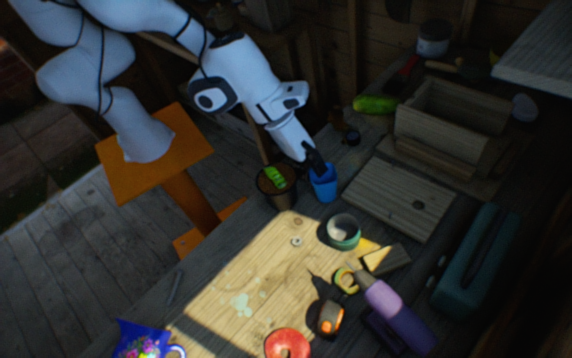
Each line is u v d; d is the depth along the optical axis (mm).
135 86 2309
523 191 785
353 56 1552
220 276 794
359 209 836
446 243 743
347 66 1691
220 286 779
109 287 1809
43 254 2029
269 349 658
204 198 1423
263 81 636
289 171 818
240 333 706
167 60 2388
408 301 684
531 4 984
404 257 719
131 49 910
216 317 736
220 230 873
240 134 2051
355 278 578
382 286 549
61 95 832
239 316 728
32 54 1820
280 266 782
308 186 908
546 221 735
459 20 1152
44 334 1713
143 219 2054
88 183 2341
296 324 697
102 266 1899
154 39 1711
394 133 920
